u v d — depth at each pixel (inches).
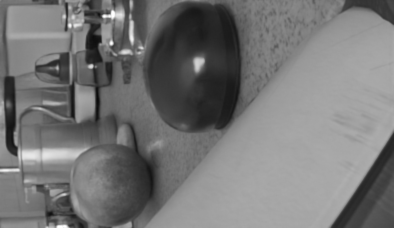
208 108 11.97
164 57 11.93
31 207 86.16
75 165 20.59
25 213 88.94
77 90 36.33
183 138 16.59
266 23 10.52
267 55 10.54
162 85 12.08
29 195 81.25
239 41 11.94
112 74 30.53
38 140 27.99
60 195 39.15
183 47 11.68
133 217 20.28
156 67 12.15
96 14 22.25
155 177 20.56
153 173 20.88
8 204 83.53
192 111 12.00
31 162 27.76
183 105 11.96
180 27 11.86
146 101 21.70
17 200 82.47
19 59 39.65
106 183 19.32
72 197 21.05
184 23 11.87
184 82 11.71
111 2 20.62
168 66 11.85
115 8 21.10
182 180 16.85
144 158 22.46
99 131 29.06
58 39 38.42
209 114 12.10
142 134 22.69
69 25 21.30
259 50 10.91
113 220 19.74
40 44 38.53
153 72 12.28
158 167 20.01
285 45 9.77
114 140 28.67
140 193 19.97
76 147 28.40
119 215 19.64
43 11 38.76
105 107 33.83
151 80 12.42
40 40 38.11
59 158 28.12
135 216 21.08
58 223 39.04
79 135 28.73
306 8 8.93
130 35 21.51
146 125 21.84
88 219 20.01
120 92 27.94
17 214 88.89
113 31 20.83
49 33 38.01
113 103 30.45
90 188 19.32
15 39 37.45
